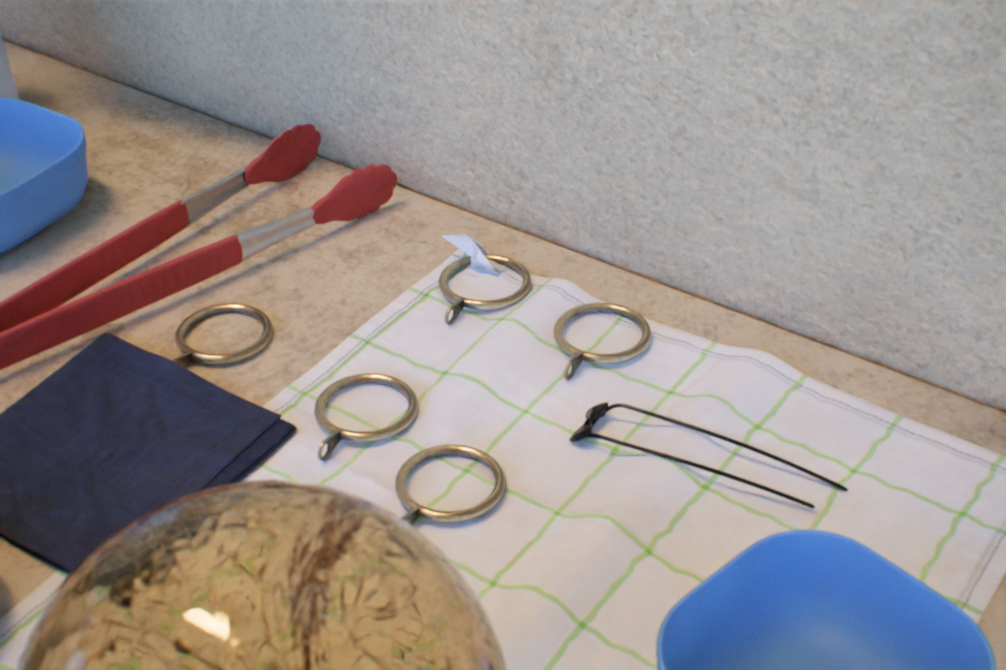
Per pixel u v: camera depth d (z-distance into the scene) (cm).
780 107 62.3
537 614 53.5
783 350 67.1
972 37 55.2
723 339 67.8
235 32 81.1
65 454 61.8
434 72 73.6
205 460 61.2
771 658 51.9
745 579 51.5
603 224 72.4
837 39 58.8
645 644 53.4
